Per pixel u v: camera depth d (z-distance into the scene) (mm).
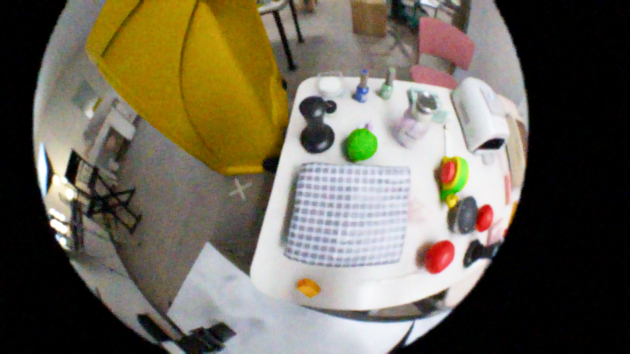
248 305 188
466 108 176
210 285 227
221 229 958
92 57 217
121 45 262
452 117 207
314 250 152
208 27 320
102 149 1664
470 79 161
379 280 131
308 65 1684
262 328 138
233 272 246
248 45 642
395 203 158
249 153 911
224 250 311
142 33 263
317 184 200
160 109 535
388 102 309
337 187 190
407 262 130
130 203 1334
